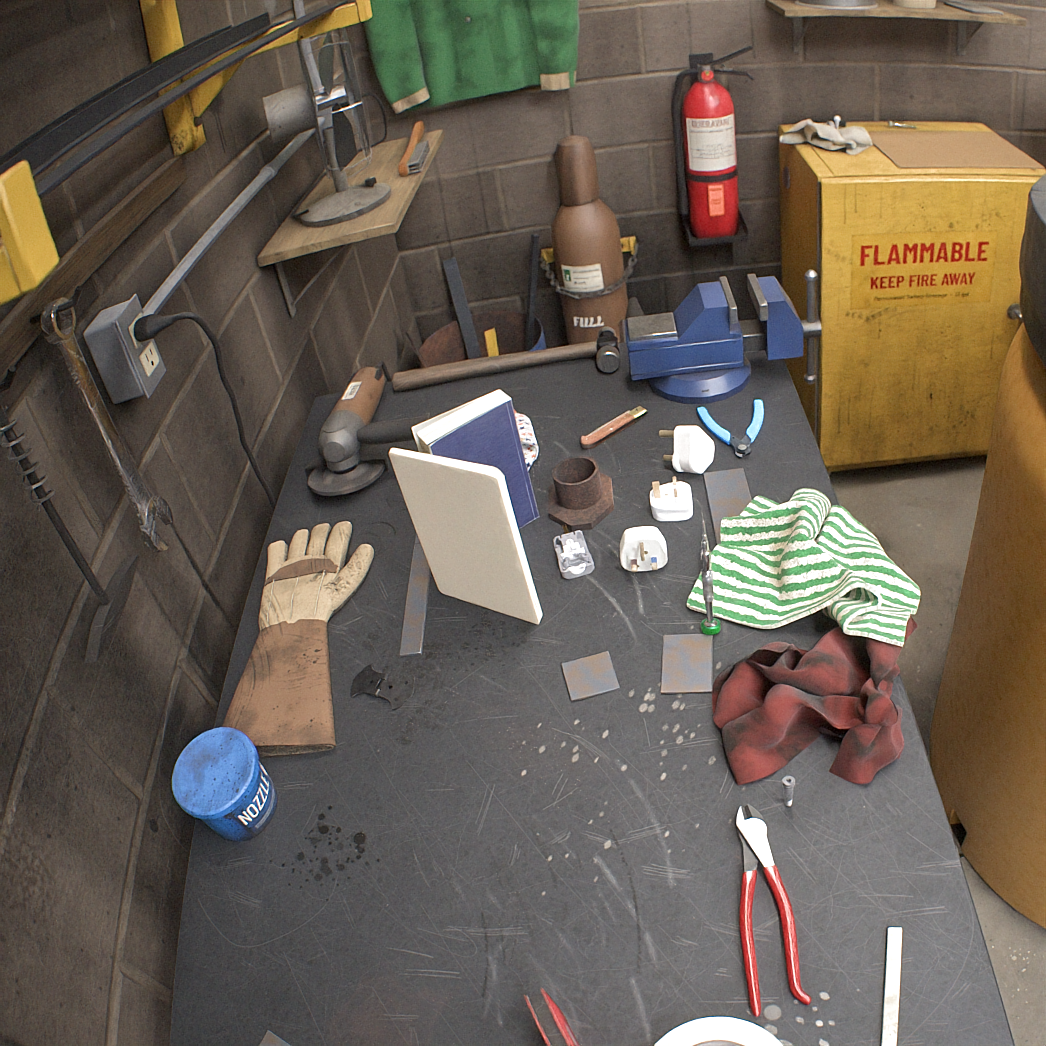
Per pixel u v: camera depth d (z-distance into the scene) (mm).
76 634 695
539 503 1092
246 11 1060
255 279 1222
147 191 808
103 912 640
